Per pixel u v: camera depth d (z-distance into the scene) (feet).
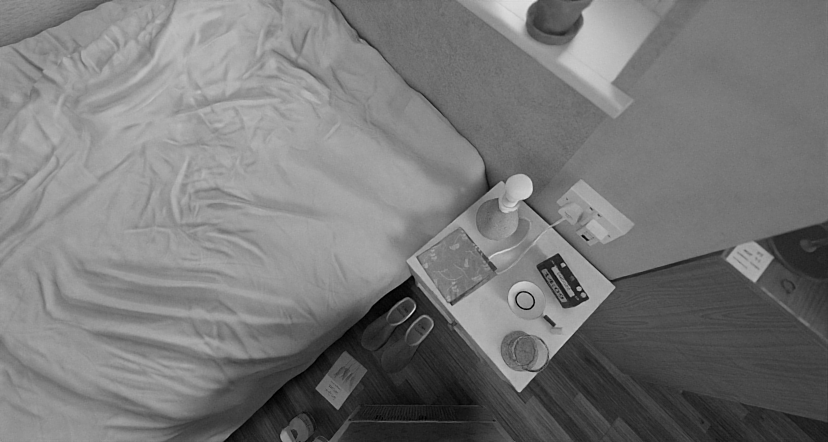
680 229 1.985
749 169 1.479
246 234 3.005
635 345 3.456
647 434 3.939
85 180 2.998
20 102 3.329
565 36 1.765
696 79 1.417
